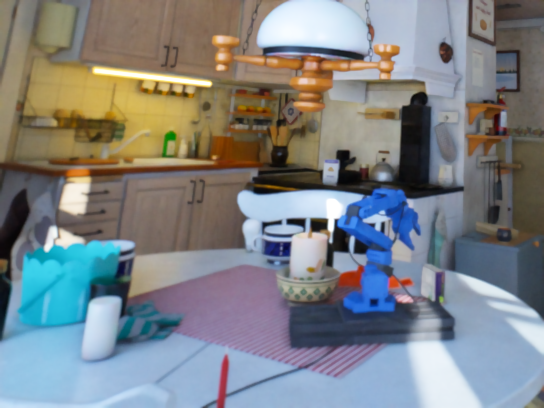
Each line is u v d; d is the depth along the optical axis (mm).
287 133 4650
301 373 932
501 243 3279
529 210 5507
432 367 977
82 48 3173
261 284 1437
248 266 1611
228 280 1459
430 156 3913
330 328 1052
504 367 990
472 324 1207
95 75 3546
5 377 873
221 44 1271
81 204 2825
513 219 5569
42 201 2692
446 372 959
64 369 909
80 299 1121
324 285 1252
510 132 5791
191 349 1011
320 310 1128
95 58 3228
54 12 3169
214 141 4215
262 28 1332
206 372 920
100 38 3269
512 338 1133
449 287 1488
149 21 3553
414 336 1088
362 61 1311
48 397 817
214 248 3507
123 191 3041
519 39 5975
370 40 1321
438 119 3927
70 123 3387
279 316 1202
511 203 5547
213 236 3508
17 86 3141
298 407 818
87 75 3502
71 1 3341
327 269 1371
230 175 3666
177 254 1729
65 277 1109
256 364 959
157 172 3229
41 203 2690
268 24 1315
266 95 4711
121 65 3379
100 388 851
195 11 3870
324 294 1255
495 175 4249
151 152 3839
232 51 4127
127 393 497
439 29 3922
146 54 3520
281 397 846
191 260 1661
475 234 3563
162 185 3228
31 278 1108
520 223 5524
